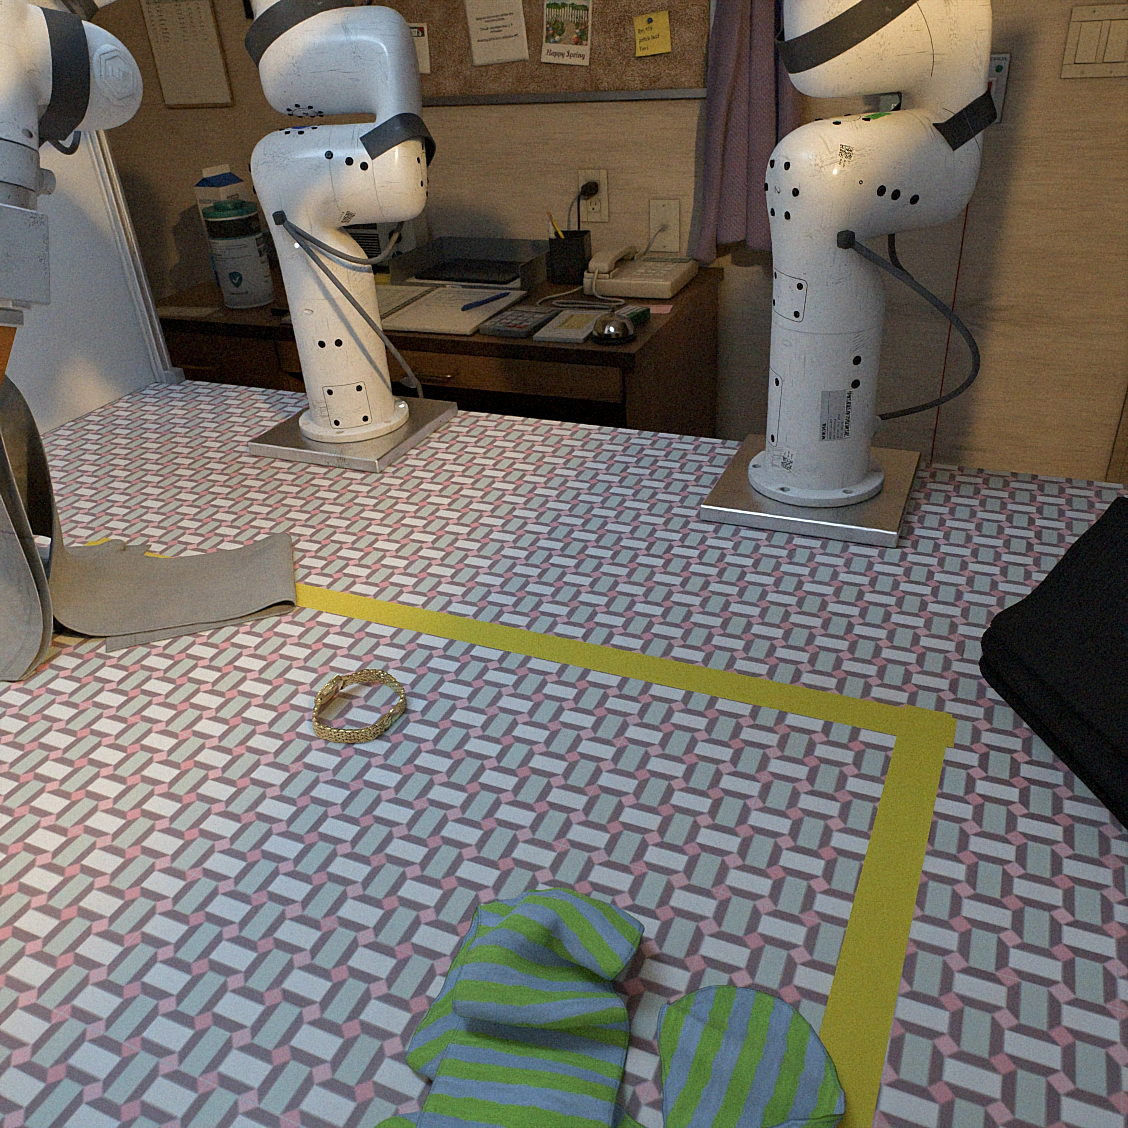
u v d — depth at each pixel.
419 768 0.631
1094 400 2.013
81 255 1.207
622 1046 0.454
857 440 0.860
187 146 2.593
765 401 2.300
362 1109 0.438
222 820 0.601
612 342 1.747
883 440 2.233
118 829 0.600
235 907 0.542
